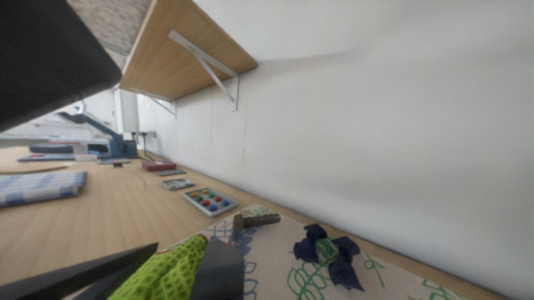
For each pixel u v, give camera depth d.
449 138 0.163
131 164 0.629
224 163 0.469
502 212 0.146
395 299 0.131
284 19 0.283
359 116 0.217
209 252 0.067
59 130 2.169
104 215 0.227
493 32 0.140
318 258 0.173
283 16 0.284
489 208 0.150
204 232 0.204
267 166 0.348
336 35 0.227
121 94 1.222
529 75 0.130
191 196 0.319
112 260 0.062
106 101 2.500
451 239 0.169
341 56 0.226
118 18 0.925
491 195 0.149
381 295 0.134
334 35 0.229
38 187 0.301
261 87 0.338
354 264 0.169
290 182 0.309
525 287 0.141
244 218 0.217
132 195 0.310
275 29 0.299
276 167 0.330
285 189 0.319
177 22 0.226
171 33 0.248
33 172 0.403
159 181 0.422
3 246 0.154
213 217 0.248
